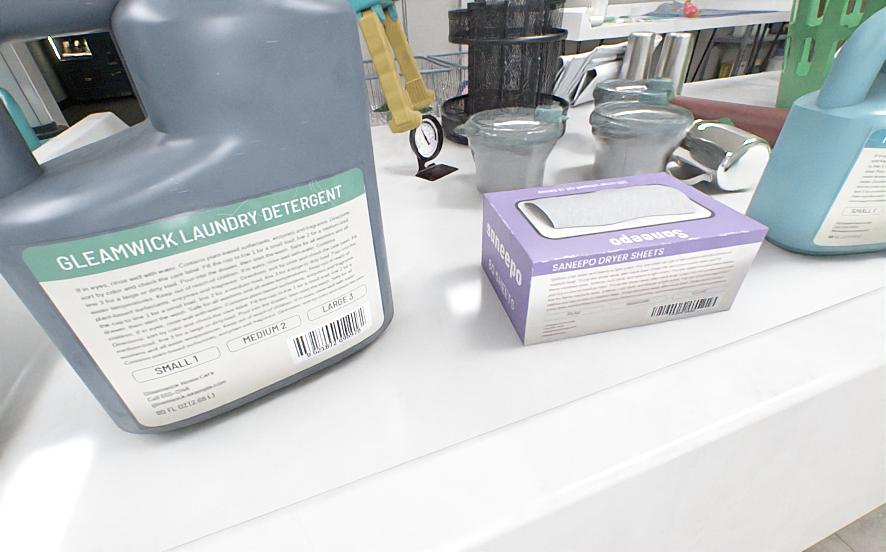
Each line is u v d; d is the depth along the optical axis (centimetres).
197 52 15.6
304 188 19.9
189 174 17.0
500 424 23.1
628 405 14.5
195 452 22.5
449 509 11.9
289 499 20.2
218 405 22.9
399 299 33.1
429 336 29.3
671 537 15.5
